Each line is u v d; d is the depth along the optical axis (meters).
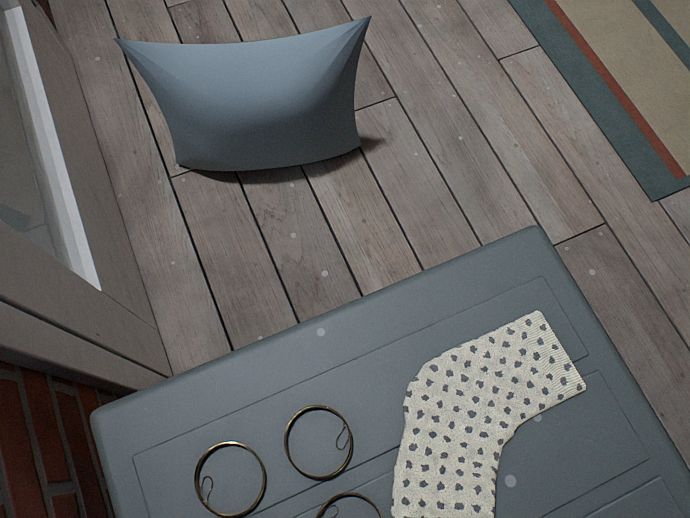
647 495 0.478
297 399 0.504
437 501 0.454
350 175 1.228
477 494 0.447
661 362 1.085
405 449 0.482
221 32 1.372
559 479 0.482
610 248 1.174
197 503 0.470
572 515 0.474
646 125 1.286
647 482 0.483
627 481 0.485
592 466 0.486
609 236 1.184
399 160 1.244
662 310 1.135
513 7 1.414
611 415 0.503
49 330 0.568
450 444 0.484
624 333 1.106
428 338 0.526
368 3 1.415
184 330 1.094
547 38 1.376
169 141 1.253
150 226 1.175
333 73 0.946
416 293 0.546
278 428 0.494
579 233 1.187
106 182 1.156
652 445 0.496
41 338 0.542
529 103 1.308
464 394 0.500
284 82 0.931
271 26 1.381
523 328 0.524
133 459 0.483
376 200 1.206
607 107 1.302
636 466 0.489
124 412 0.500
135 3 1.403
